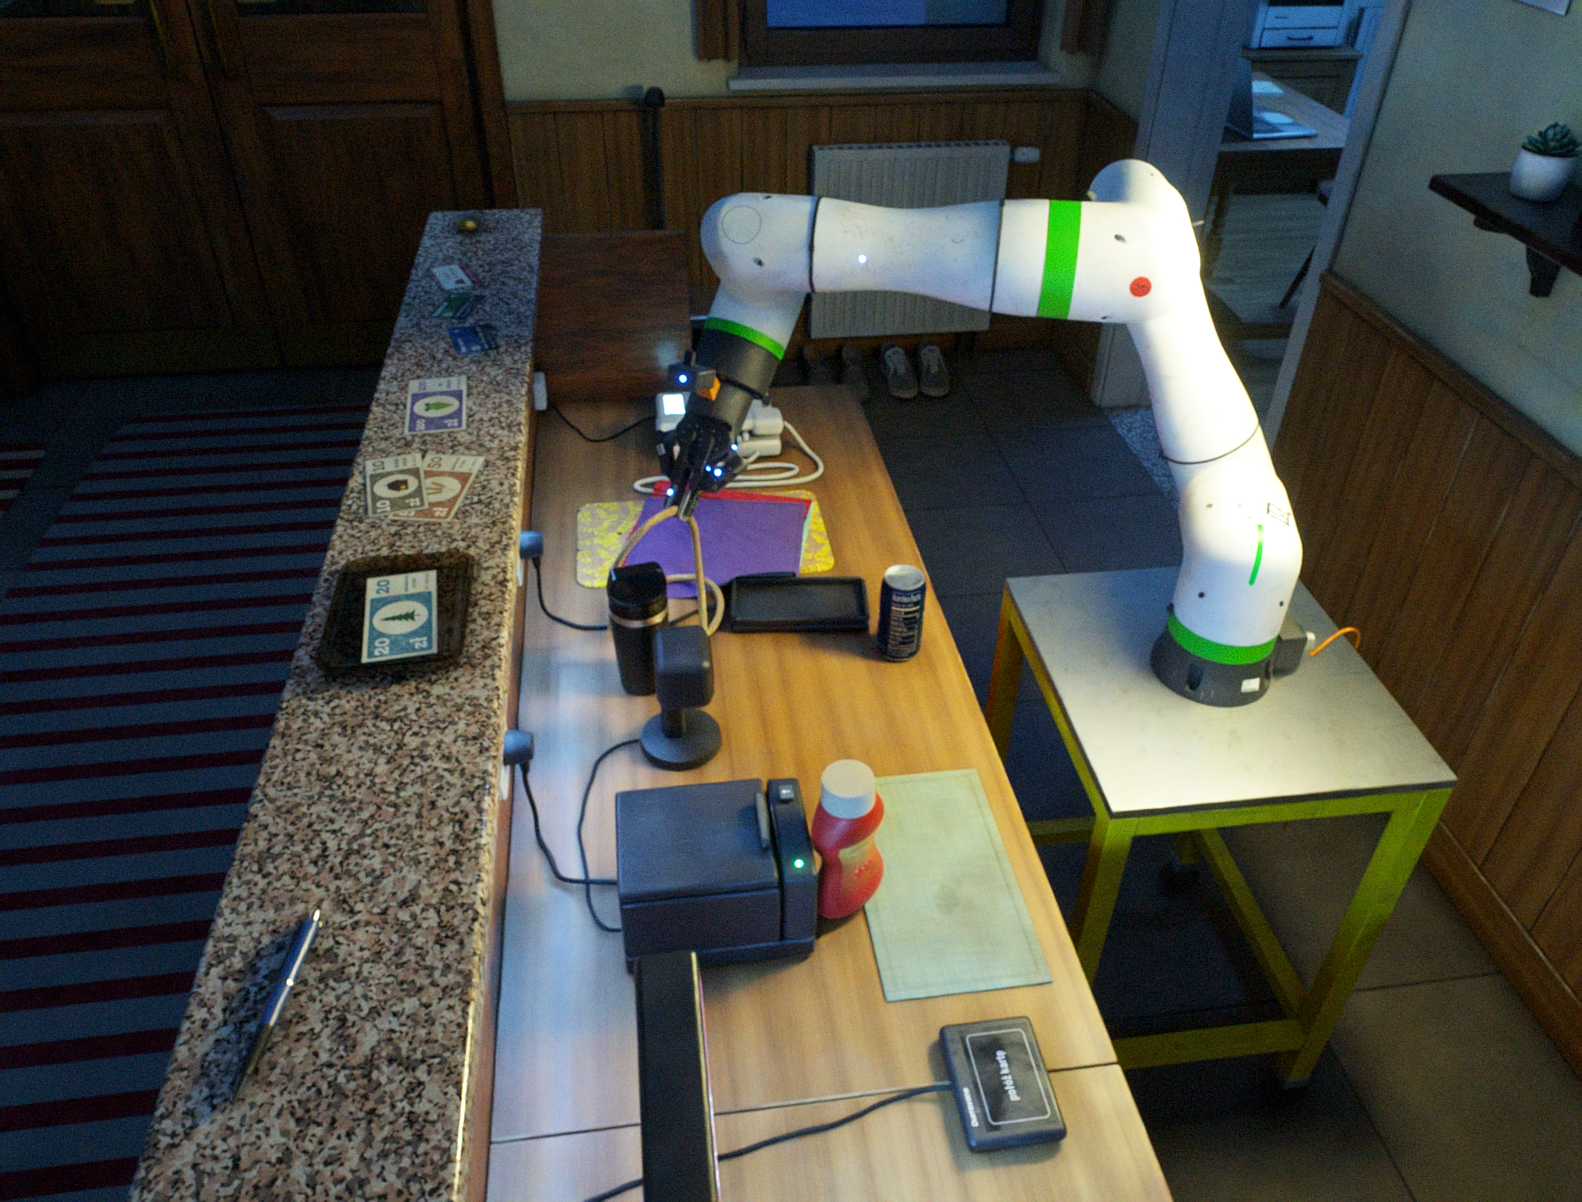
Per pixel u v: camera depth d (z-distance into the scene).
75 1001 1.993
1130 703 1.524
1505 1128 1.851
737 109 3.502
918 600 1.504
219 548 3.060
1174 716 1.506
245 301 3.730
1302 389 2.580
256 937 0.799
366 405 3.692
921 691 1.519
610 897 1.250
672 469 1.465
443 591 1.113
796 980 1.171
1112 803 1.384
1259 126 3.643
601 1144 1.035
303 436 3.531
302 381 3.826
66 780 2.399
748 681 1.530
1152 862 2.272
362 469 1.287
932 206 3.648
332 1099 0.707
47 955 2.065
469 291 1.680
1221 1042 1.736
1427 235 2.167
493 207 3.664
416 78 3.415
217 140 3.440
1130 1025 1.988
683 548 1.757
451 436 1.348
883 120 3.581
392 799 0.901
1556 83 1.844
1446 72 2.086
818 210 1.284
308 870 0.845
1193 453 1.538
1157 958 2.096
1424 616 2.227
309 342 3.837
